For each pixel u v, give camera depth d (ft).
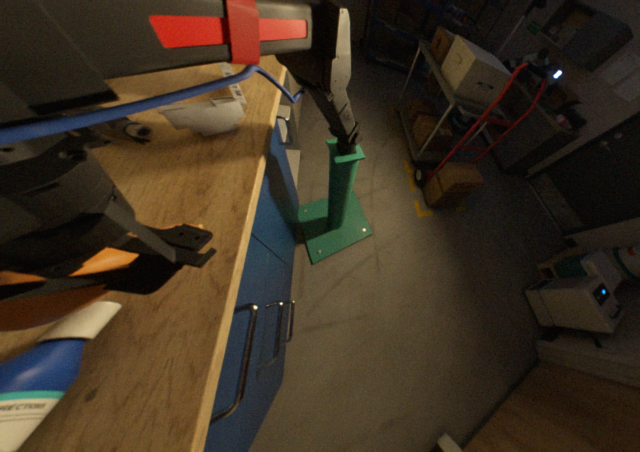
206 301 0.778
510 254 5.647
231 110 1.137
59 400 0.550
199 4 0.347
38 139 0.246
